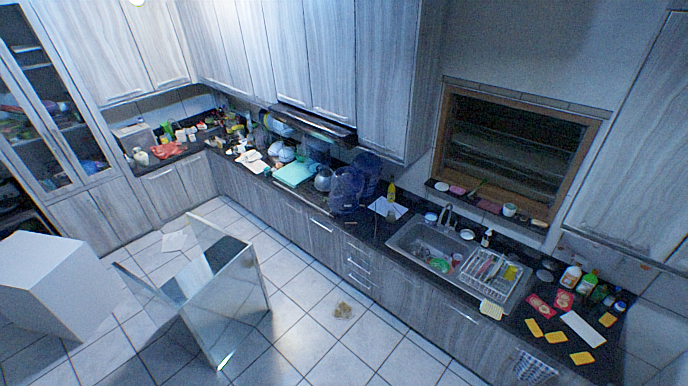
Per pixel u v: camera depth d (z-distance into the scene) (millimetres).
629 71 1531
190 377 2579
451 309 2301
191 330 2210
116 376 2603
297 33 2380
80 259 2712
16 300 2547
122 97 3345
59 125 2891
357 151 3089
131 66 3297
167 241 3777
